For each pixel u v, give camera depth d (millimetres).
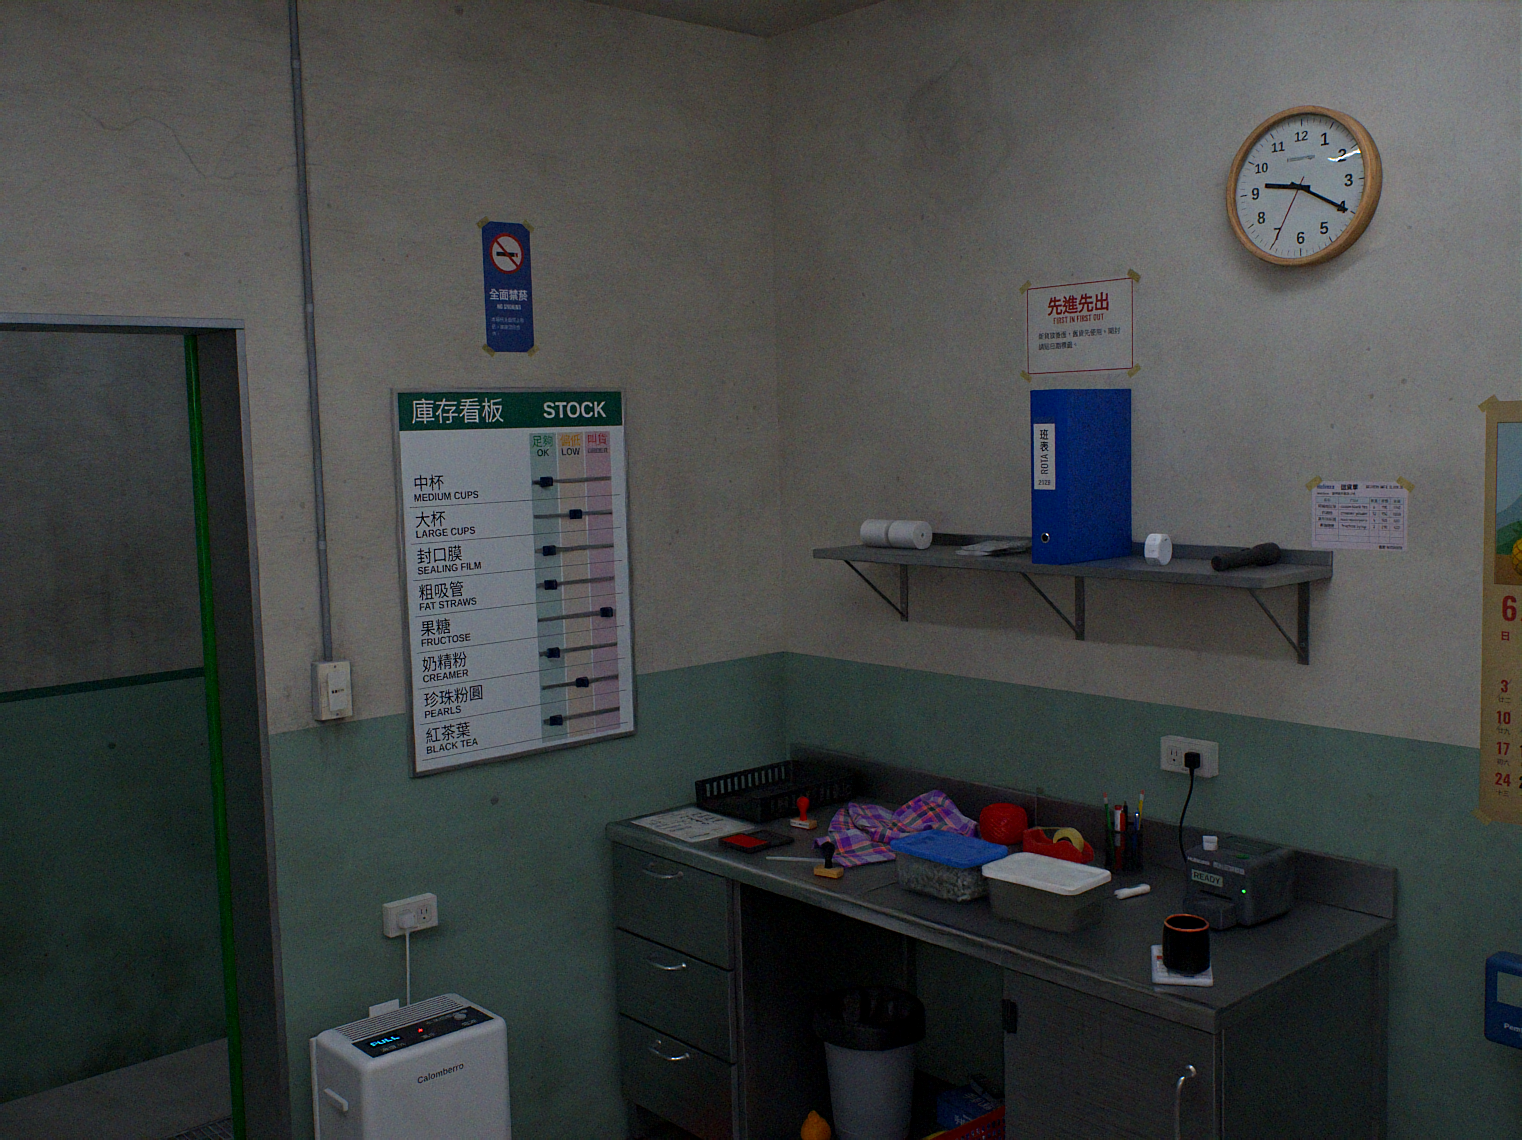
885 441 3779
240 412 3080
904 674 3796
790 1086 3545
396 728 3359
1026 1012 2754
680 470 3860
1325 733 2950
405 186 3305
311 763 3228
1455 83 2662
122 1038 4372
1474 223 2658
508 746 3541
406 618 3342
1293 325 2930
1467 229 2668
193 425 3249
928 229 3614
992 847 3076
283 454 3151
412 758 3370
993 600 3557
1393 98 2747
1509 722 2682
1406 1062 2881
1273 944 2737
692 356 3867
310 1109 3268
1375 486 2832
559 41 3550
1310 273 2895
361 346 3255
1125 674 3293
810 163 3899
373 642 3310
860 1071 3383
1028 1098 2767
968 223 3520
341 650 3261
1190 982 2546
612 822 3715
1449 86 2671
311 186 3161
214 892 4532
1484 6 2615
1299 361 2927
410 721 3362
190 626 4442
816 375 3947
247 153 3067
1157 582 3212
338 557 3245
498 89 3448
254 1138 3349
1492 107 2619
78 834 4260
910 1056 3420
